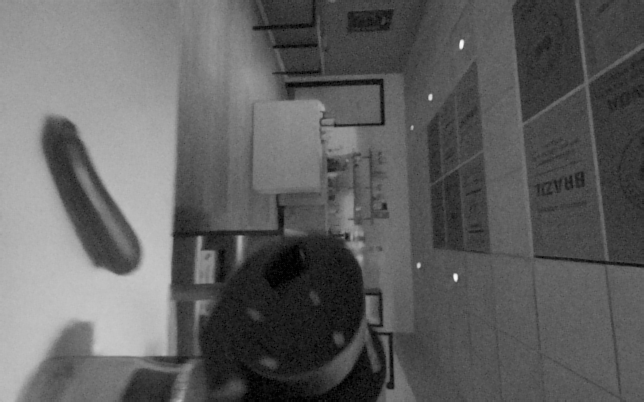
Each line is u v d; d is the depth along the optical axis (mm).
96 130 415
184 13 2485
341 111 6754
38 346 332
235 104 3628
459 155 3542
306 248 171
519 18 2300
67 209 370
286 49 5797
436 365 4432
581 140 1724
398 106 6589
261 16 4893
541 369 2108
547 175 2017
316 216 5755
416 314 5831
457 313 3674
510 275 2474
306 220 5755
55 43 358
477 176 3075
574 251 1792
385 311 6117
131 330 475
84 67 398
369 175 6448
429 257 4852
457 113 3579
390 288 6163
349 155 6518
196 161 2640
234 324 115
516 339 2408
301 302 124
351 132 6574
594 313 1643
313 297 126
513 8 2377
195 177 2616
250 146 4182
